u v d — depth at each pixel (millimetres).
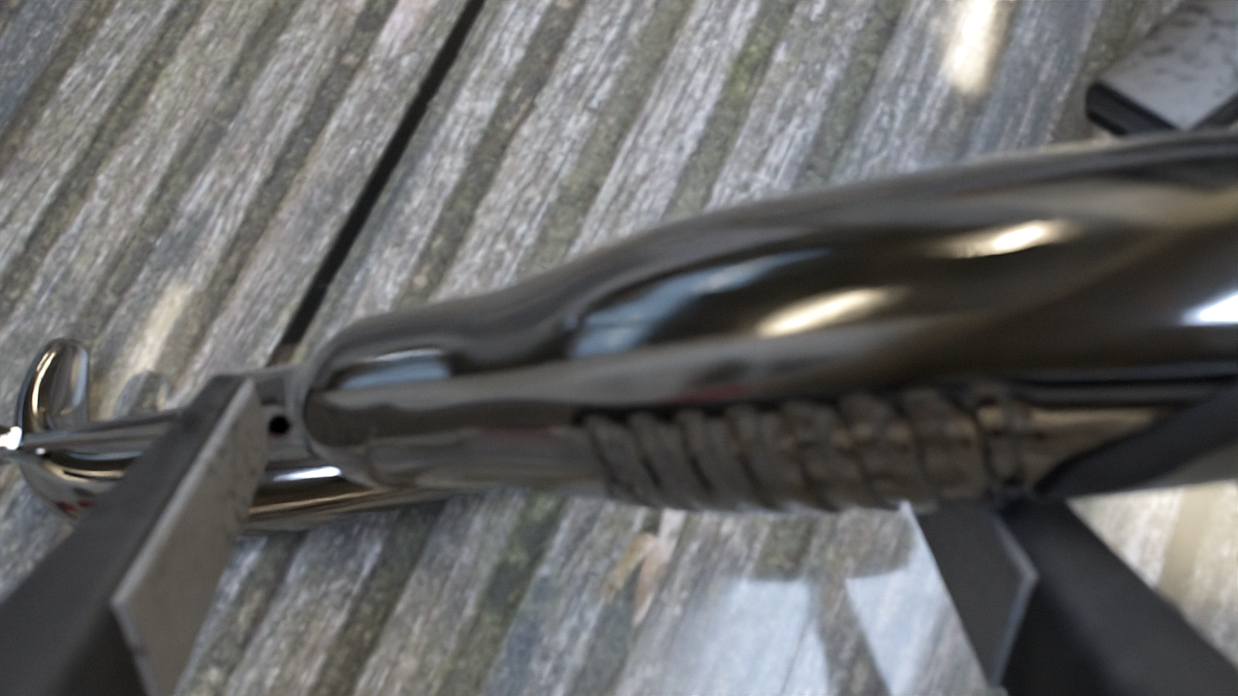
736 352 72
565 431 82
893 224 69
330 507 164
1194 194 60
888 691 161
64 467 162
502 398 86
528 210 193
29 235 203
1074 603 73
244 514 99
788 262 71
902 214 69
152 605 77
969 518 87
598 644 168
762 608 167
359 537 178
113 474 161
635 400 77
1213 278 58
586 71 201
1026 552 79
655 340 76
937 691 160
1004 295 63
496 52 204
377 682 170
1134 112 95
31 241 203
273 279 194
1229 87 91
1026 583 77
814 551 169
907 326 66
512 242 191
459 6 208
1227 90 91
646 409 76
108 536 78
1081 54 190
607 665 167
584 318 80
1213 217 59
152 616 77
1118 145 67
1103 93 97
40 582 73
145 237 200
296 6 213
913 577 166
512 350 85
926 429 67
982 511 85
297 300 193
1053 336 62
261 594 177
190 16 215
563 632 169
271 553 179
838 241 70
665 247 80
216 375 103
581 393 80
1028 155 70
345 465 101
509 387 85
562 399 81
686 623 168
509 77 202
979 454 66
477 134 199
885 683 162
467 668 169
